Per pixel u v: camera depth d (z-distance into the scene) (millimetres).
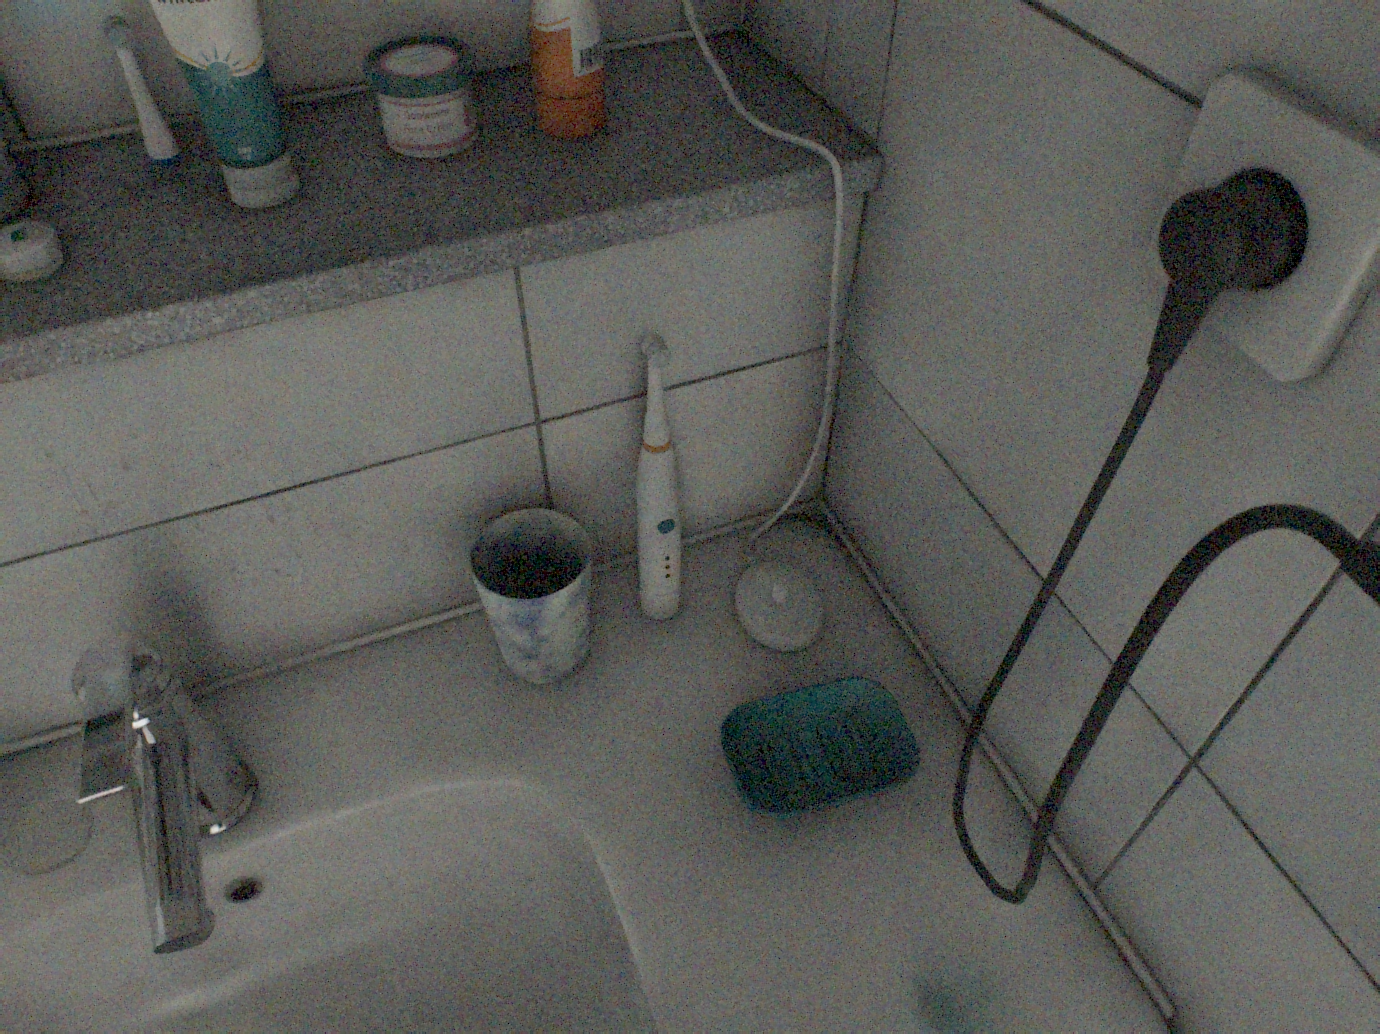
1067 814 563
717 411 658
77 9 518
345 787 603
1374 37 286
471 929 667
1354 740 362
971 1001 521
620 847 578
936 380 565
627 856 575
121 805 594
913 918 551
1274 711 396
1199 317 340
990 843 581
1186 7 342
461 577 674
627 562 723
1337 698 365
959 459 566
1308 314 320
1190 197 319
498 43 615
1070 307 443
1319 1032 420
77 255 478
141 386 486
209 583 591
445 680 656
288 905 629
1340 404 330
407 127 529
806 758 609
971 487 562
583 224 504
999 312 493
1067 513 487
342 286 476
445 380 555
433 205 509
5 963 555
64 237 489
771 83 607
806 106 586
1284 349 332
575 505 668
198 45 448
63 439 490
